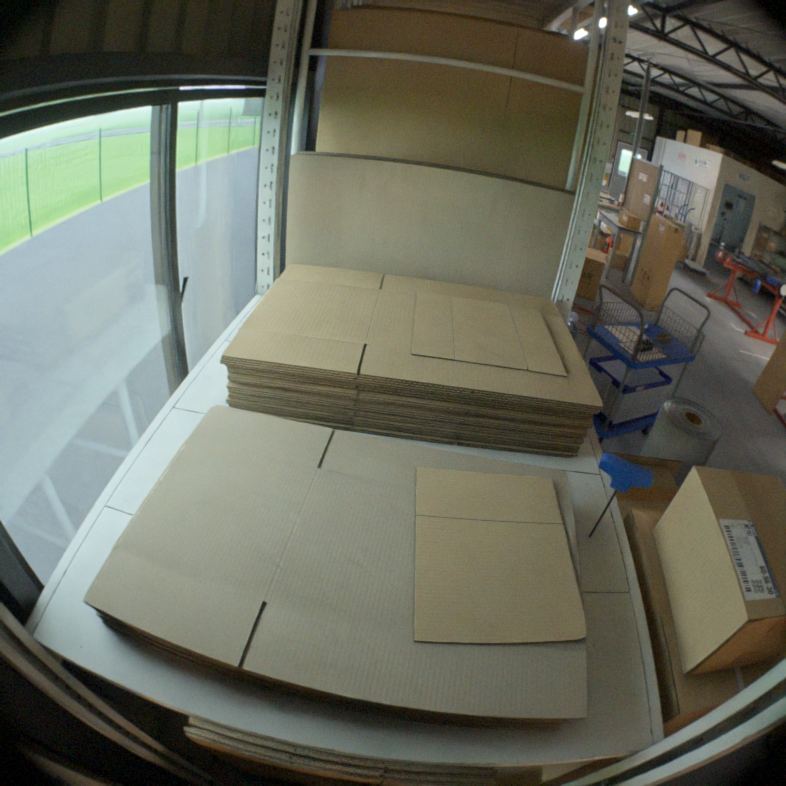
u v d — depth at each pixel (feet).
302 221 4.437
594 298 17.431
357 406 2.833
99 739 1.924
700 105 28.586
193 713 1.375
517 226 4.249
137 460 2.465
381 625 1.682
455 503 2.261
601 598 2.058
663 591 2.081
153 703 3.605
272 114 3.475
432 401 2.807
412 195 4.196
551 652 1.613
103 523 2.050
